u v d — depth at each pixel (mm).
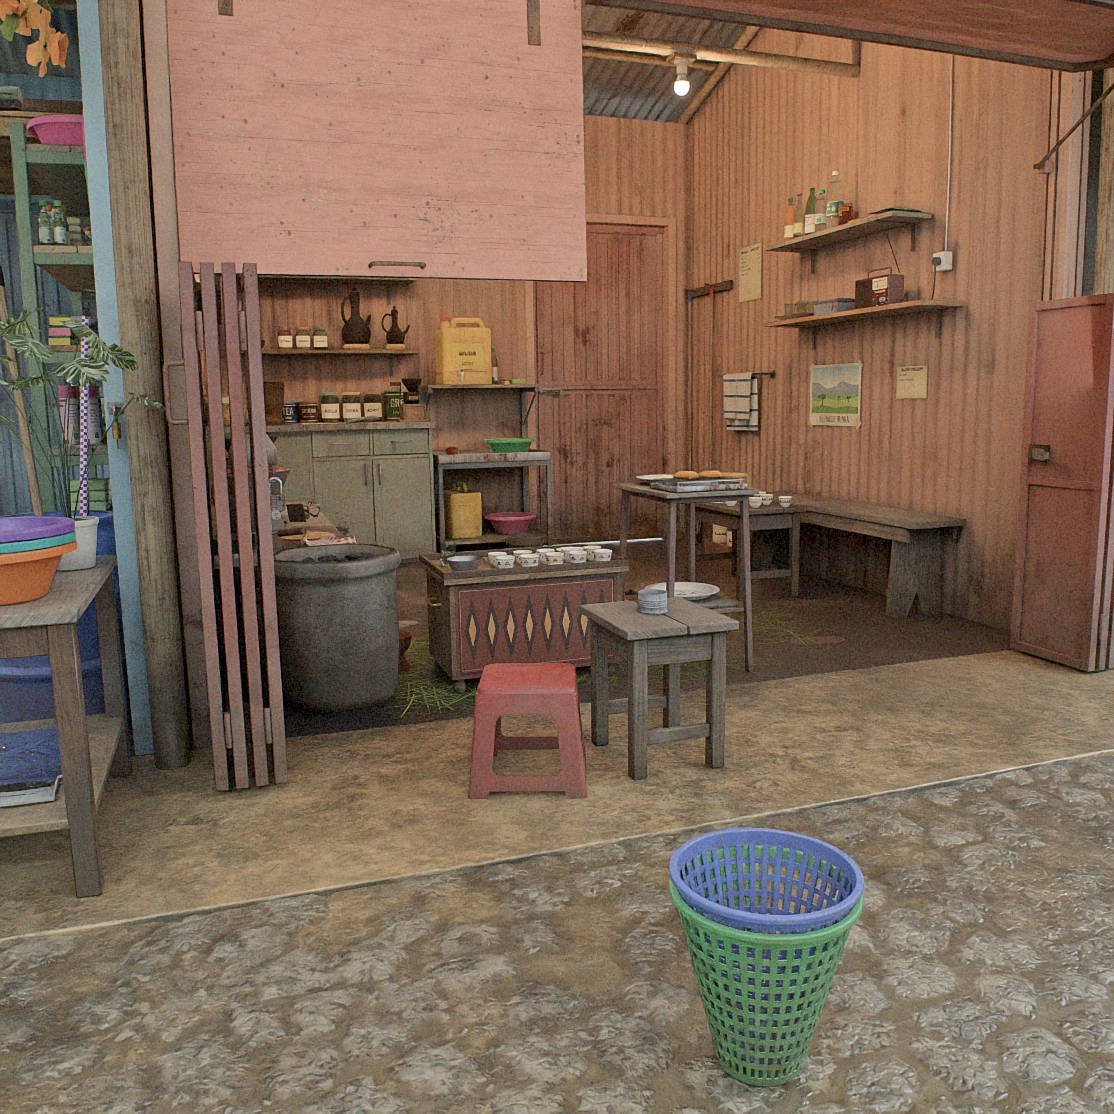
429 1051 1369
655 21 5097
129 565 2468
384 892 1836
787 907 1393
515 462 5364
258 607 4416
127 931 1700
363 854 1967
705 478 3196
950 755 2454
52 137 2956
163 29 2311
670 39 5263
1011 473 3683
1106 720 2688
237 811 2183
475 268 2621
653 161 5897
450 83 2544
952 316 3927
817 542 4960
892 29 2825
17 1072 1331
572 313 5955
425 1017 1460
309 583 2798
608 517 6231
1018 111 3506
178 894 1808
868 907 1749
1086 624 3114
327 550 3114
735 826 2094
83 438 2812
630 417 6189
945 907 1739
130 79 2188
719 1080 1308
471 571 2979
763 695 2988
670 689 2612
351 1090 1294
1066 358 3134
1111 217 3184
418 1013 1467
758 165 5229
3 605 1748
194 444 2135
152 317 2291
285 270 2463
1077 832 2031
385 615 2904
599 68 5465
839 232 4314
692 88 5774
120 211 2222
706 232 5839
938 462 4056
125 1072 1329
